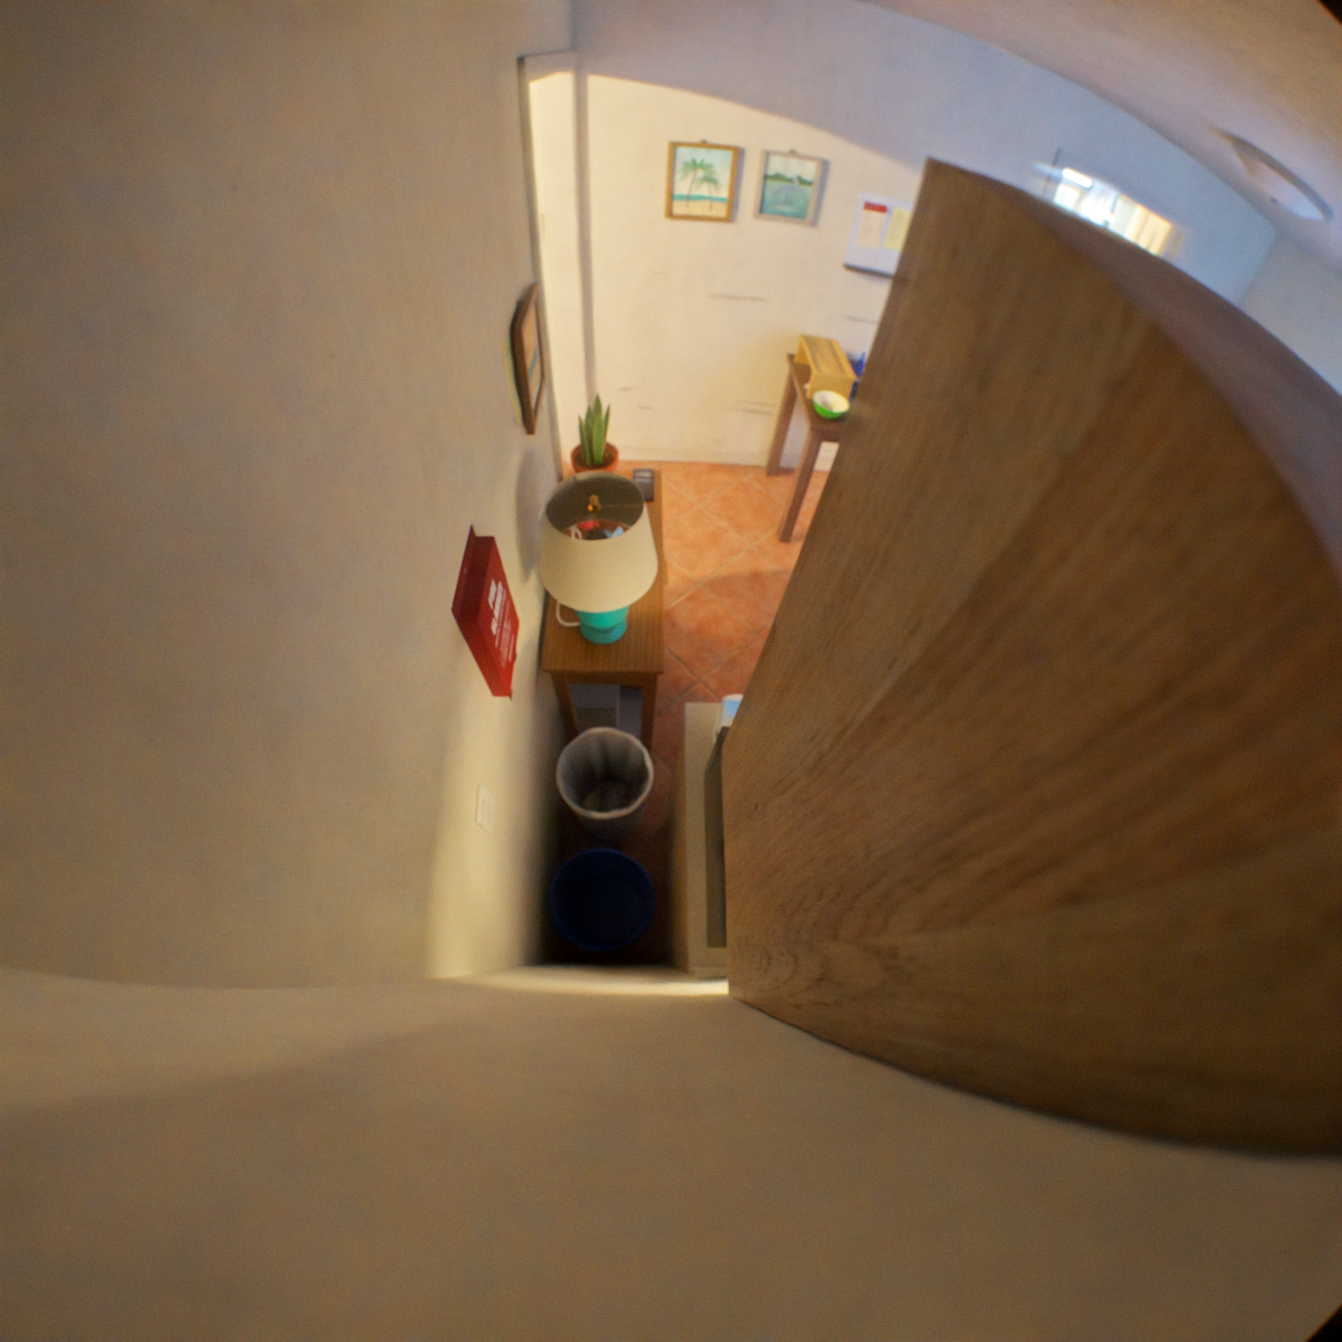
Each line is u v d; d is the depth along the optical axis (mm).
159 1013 158
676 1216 84
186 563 263
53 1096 52
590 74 1244
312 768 422
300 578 401
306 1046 191
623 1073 228
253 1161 73
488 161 686
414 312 553
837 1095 169
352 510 482
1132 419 93
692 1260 65
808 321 2216
